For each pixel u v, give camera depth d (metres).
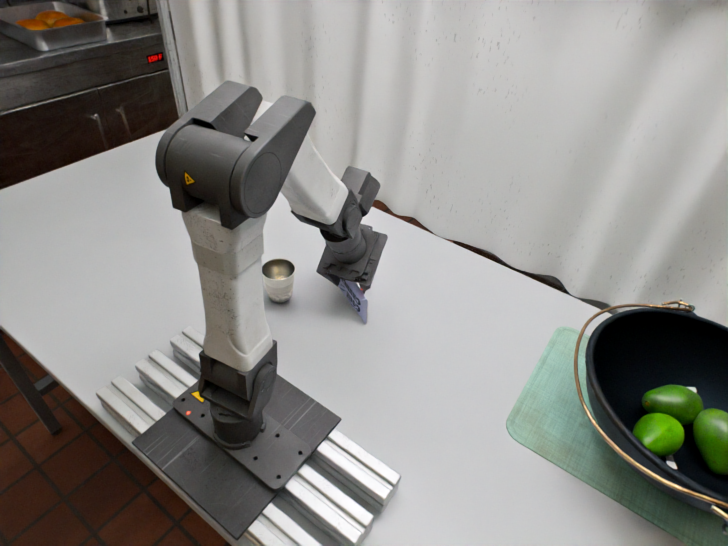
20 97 1.475
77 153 1.684
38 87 1.503
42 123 1.550
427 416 0.725
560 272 0.988
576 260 0.937
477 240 1.050
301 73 1.108
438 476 0.655
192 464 0.596
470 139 0.921
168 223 1.048
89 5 1.697
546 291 0.965
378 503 0.605
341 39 0.996
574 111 0.788
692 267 0.824
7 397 1.581
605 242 0.869
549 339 0.865
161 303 0.864
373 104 1.017
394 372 0.784
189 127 0.404
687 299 0.862
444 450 0.685
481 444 0.696
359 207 0.711
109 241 0.987
